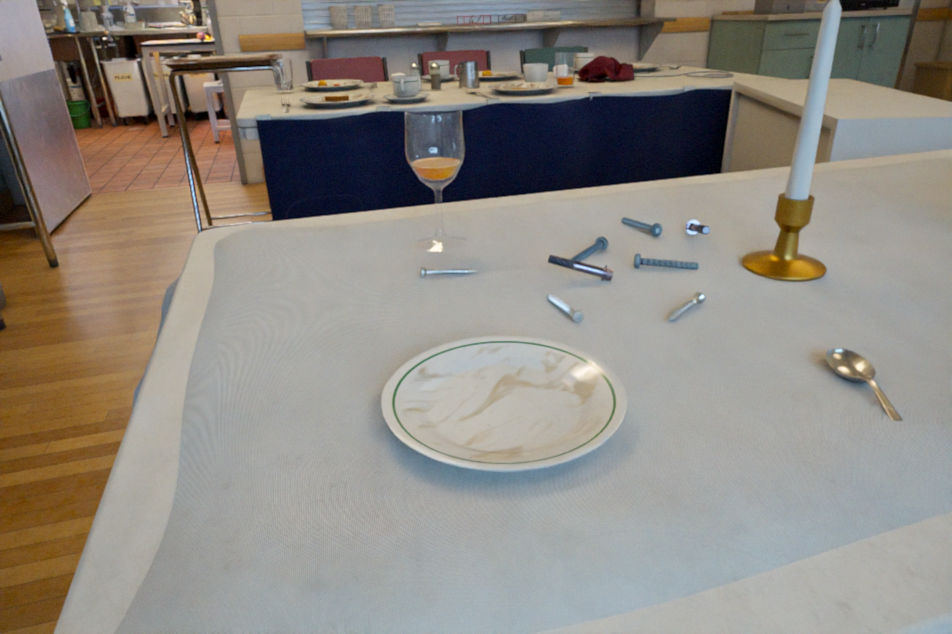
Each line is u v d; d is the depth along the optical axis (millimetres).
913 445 385
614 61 2302
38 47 3509
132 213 3629
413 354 519
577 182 2109
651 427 417
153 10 8852
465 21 4376
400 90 1917
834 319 554
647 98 2024
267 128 1774
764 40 4133
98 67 6289
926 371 468
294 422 424
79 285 2665
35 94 3362
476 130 1944
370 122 1850
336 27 3953
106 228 3382
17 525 1404
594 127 2050
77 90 8617
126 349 2137
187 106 6917
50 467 1583
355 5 3933
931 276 632
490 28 3931
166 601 296
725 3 4580
